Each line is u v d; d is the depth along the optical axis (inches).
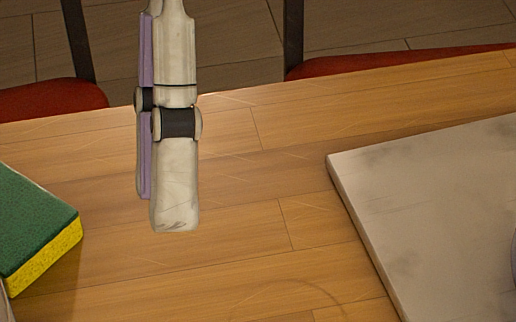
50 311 20.05
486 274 20.15
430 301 19.67
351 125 23.97
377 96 24.73
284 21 42.41
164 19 12.59
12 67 89.28
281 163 23.05
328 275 20.66
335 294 20.31
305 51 90.69
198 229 21.60
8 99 41.70
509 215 21.30
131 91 86.78
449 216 21.29
